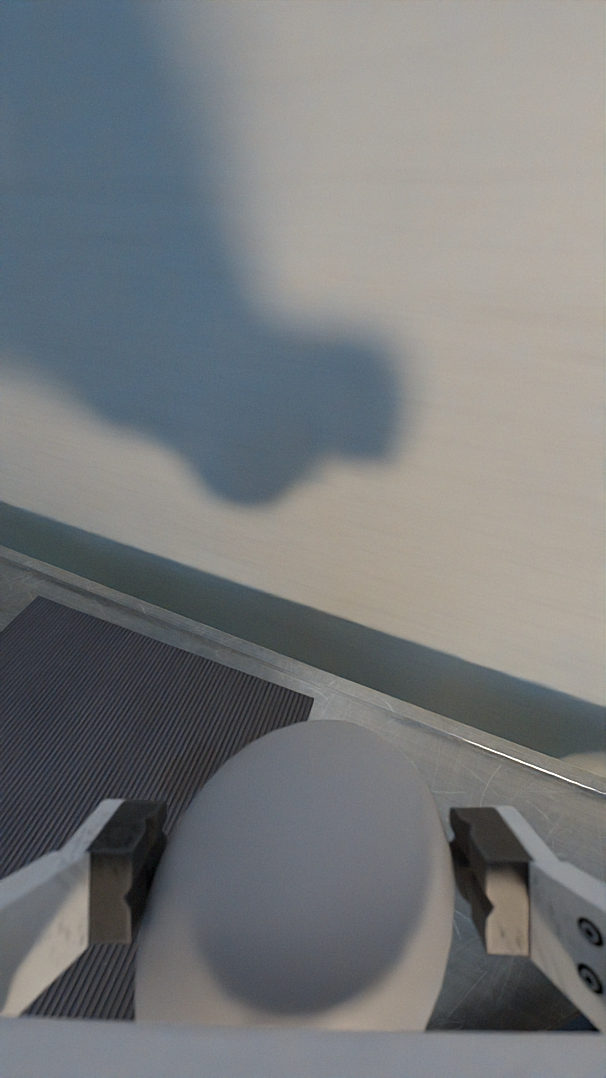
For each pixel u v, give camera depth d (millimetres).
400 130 131
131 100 153
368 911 57
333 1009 52
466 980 205
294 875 59
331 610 406
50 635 356
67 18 142
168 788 268
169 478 342
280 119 141
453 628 343
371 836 64
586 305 146
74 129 169
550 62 109
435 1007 198
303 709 308
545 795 267
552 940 60
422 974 58
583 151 119
